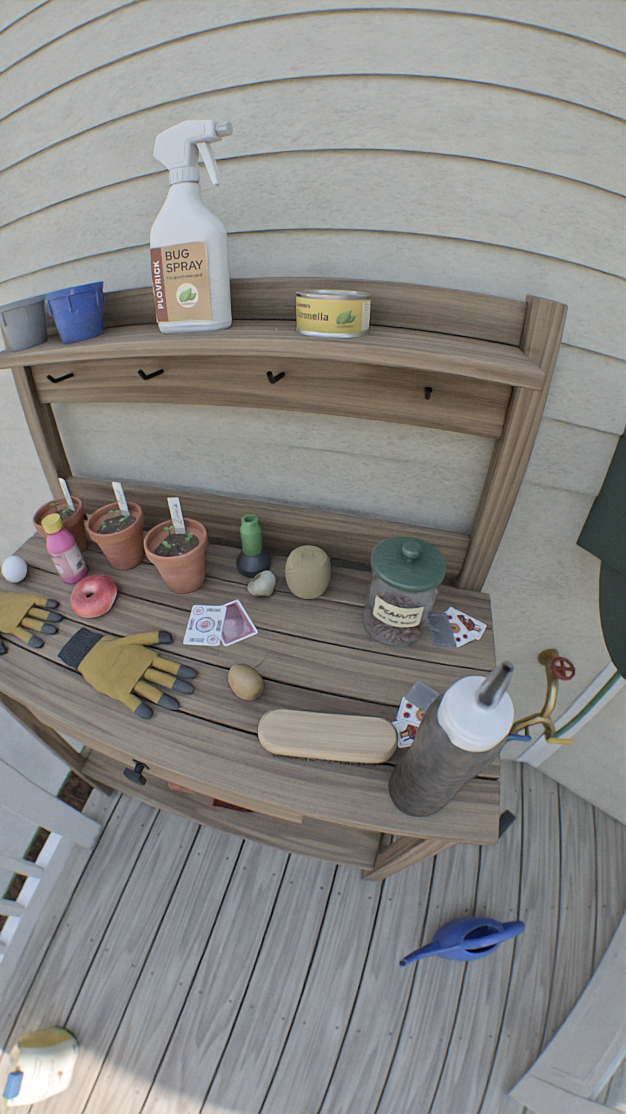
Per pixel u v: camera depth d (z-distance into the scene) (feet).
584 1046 0.983
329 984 2.173
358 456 2.148
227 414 2.178
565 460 1.796
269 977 2.229
